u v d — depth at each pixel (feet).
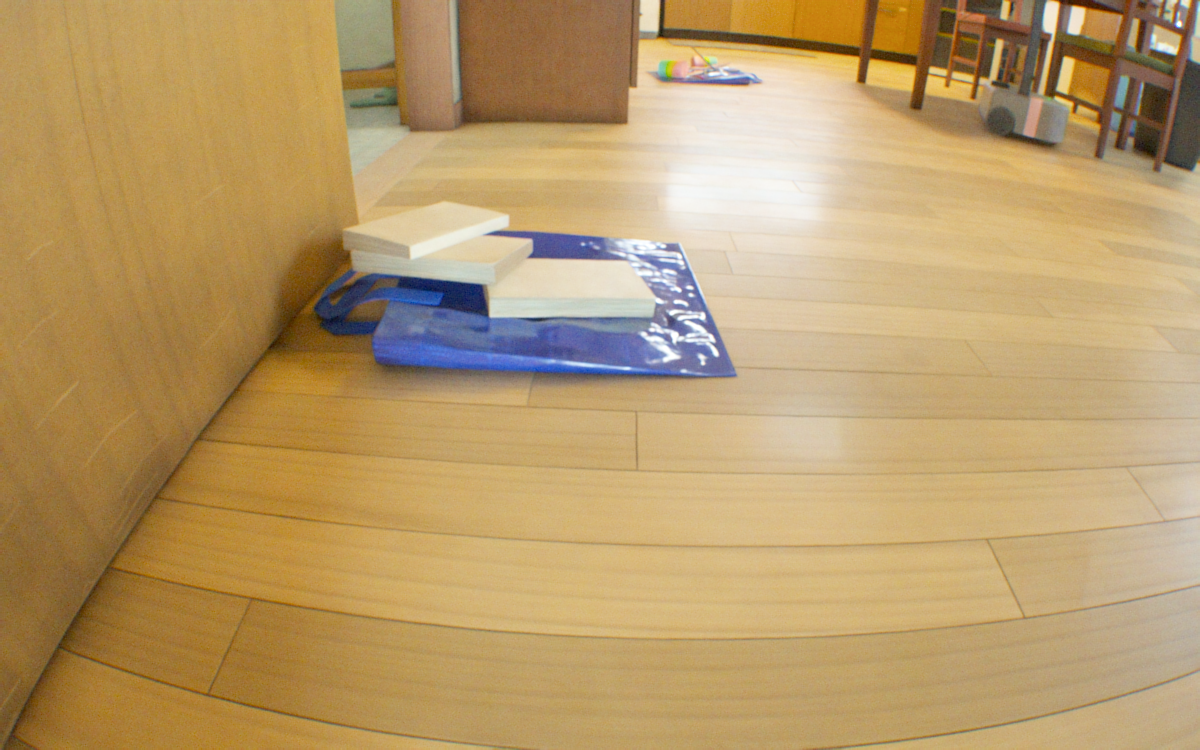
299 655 1.084
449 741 0.971
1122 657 1.016
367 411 1.751
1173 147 6.550
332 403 1.777
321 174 2.288
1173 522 1.333
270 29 1.762
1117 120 8.483
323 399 1.791
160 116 1.307
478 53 4.704
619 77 4.784
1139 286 2.745
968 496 1.483
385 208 3.199
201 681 1.000
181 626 1.098
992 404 1.828
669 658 1.128
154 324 1.373
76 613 1.043
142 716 0.909
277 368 1.922
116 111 1.144
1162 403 1.824
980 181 4.220
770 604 1.232
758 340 2.130
